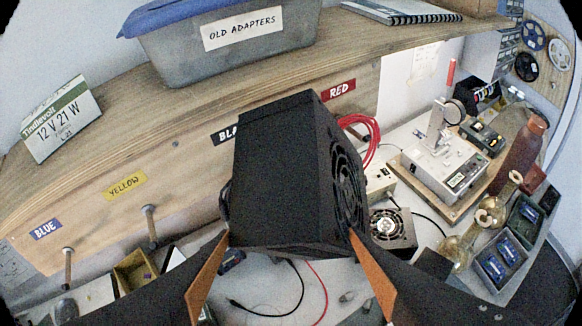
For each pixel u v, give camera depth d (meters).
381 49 0.316
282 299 0.504
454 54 0.803
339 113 0.359
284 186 0.159
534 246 0.446
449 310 0.068
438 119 0.604
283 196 0.156
